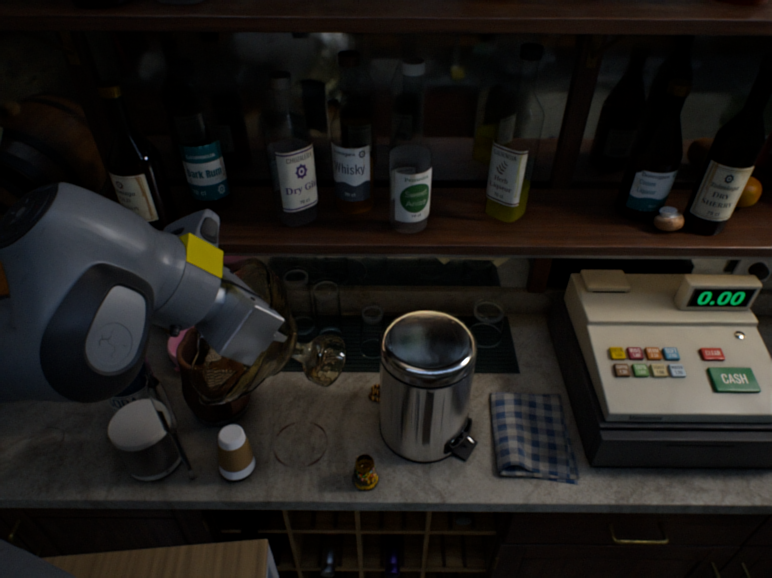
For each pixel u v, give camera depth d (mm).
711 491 1025
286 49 979
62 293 435
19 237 424
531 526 1104
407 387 932
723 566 1221
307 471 1053
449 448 1049
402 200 967
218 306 583
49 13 749
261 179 1151
